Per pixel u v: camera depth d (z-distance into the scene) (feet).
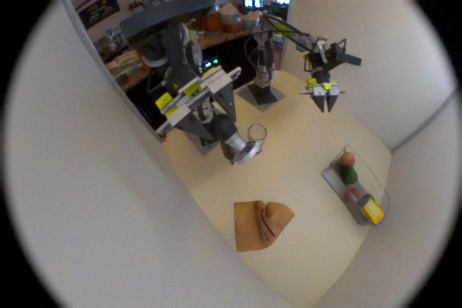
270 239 1.329
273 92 2.627
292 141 2.055
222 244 1.194
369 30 0.987
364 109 1.975
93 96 0.559
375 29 0.888
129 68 2.503
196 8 0.364
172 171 1.688
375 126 1.912
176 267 0.391
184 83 0.689
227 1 15.897
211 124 0.737
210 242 0.966
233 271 0.803
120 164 0.560
